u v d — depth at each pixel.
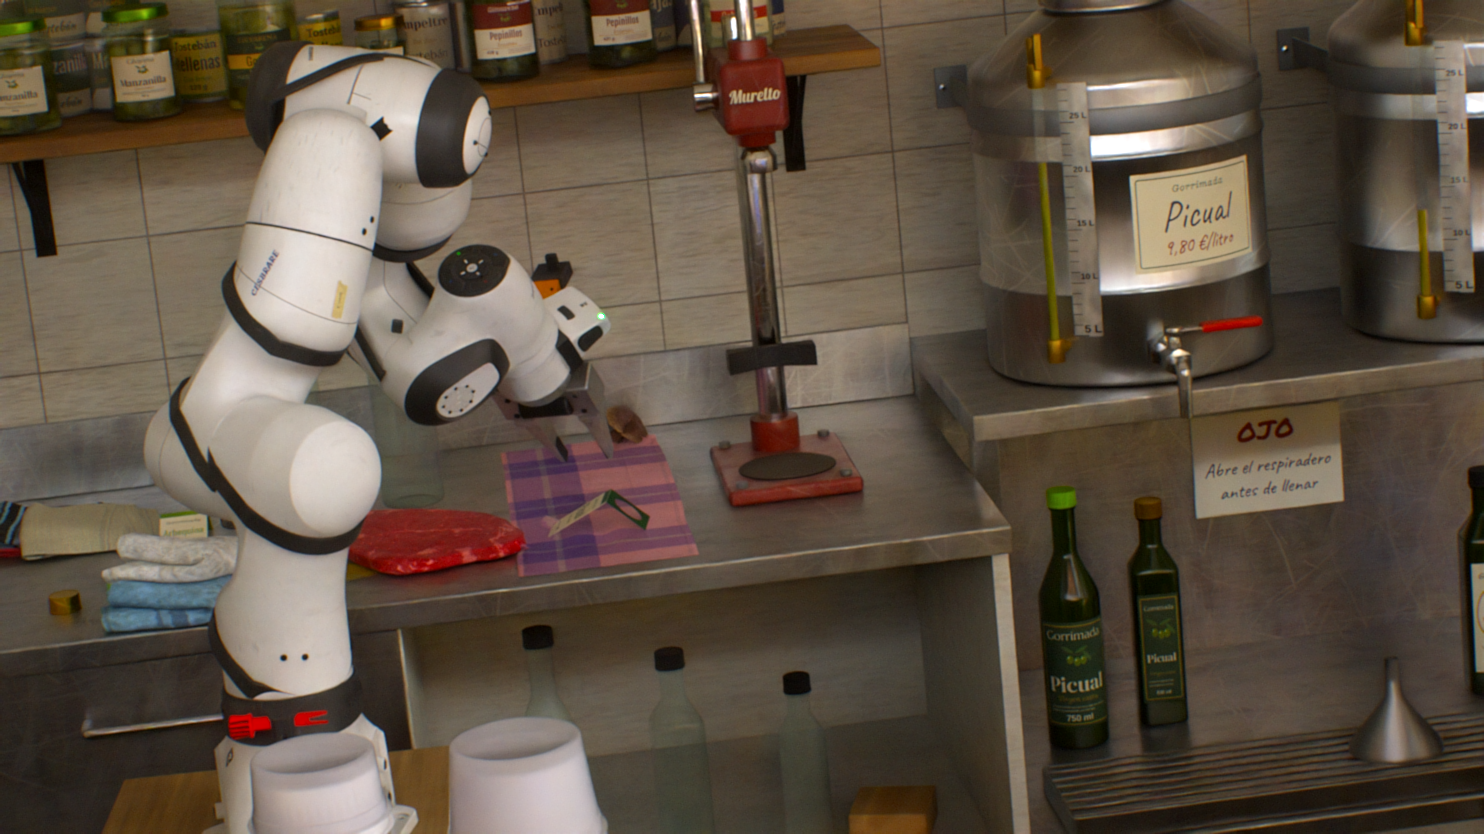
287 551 2.618
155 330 3.789
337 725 2.681
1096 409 3.484
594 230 3.821
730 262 3.847
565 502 3.550
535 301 3.094
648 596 3.266
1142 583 3.701
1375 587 4.011
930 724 3.949
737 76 3.409
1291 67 3.866
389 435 3.835
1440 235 3.551
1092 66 3.465
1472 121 3.506
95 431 3.795
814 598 3.942
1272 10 3.853
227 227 3.772
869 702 3.979
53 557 3.538
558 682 3.929
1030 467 3.927
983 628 3.448
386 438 3.835
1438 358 3.524
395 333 3.081
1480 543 3.693
